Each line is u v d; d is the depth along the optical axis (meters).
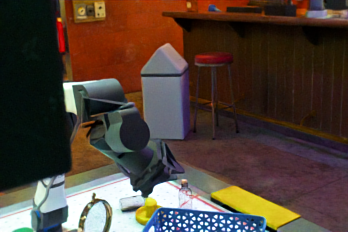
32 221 1.207
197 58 4.366
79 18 5.744
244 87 4.792
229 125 4.834
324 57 3.943
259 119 4.443
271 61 4.428
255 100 4.701
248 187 3.421
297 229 1.269
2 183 0.315
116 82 0.862
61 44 5.747
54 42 0.317
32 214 1.195
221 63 4.290
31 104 0.315
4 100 0.305
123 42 6.214
